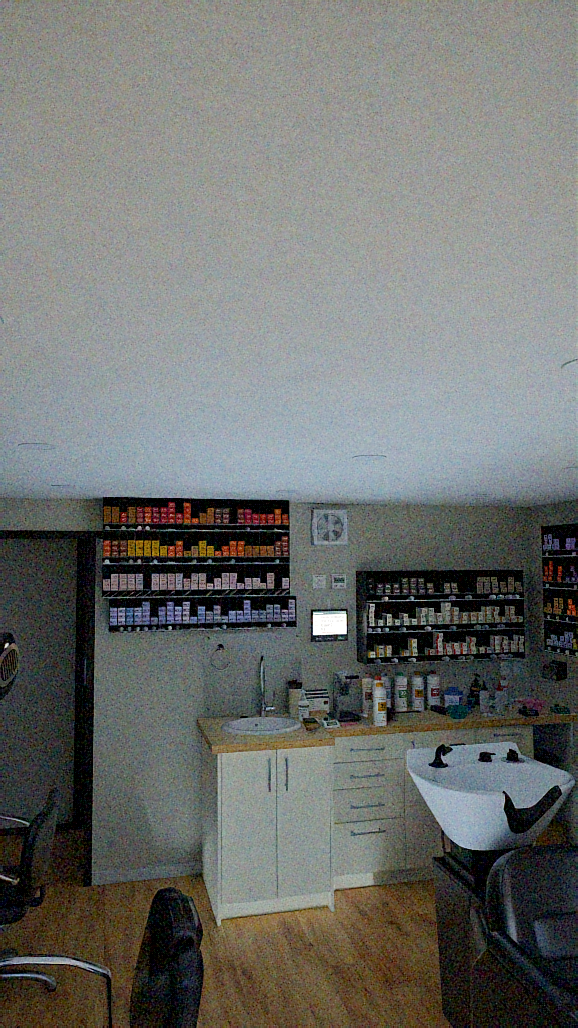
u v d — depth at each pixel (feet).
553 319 3.635
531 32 1.661
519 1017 6.701
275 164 2.213
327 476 10.178
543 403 5.557
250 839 11.852
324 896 12.288
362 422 6.285
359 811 12.895
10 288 3.199
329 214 2.533
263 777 11.974
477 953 8.213
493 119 1.990
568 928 7.580
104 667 13.469
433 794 8.971
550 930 7.526
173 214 2.528
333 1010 9.425
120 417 6.029
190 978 5.191
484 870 8.950
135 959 10.665
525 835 8.780
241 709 14.043
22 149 2.125
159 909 6.038
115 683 13.498
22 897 9.299
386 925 11.649
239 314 3.549
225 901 11.686
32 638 16.030
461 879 9.002
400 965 10.480
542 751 14.376
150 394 5.216
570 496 13.396
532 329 3.791
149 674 13.661
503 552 15.666
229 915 11.879
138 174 2.266
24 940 11.208
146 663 13.661
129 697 13.543
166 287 3.197
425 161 2.199
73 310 3.481
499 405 5.623
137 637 13.653
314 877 12.070
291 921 11.794
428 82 1.835
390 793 13.059
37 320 3.621
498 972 7.073
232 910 11.896
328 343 4.023
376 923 11.716
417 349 4.141
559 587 13.760
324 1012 9.383
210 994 9.788
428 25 1.639
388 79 1.824
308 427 6.507
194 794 13.715
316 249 2.816
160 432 6.724
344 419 6.151
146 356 4.260
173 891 6.400
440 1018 9.245
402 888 12.979
